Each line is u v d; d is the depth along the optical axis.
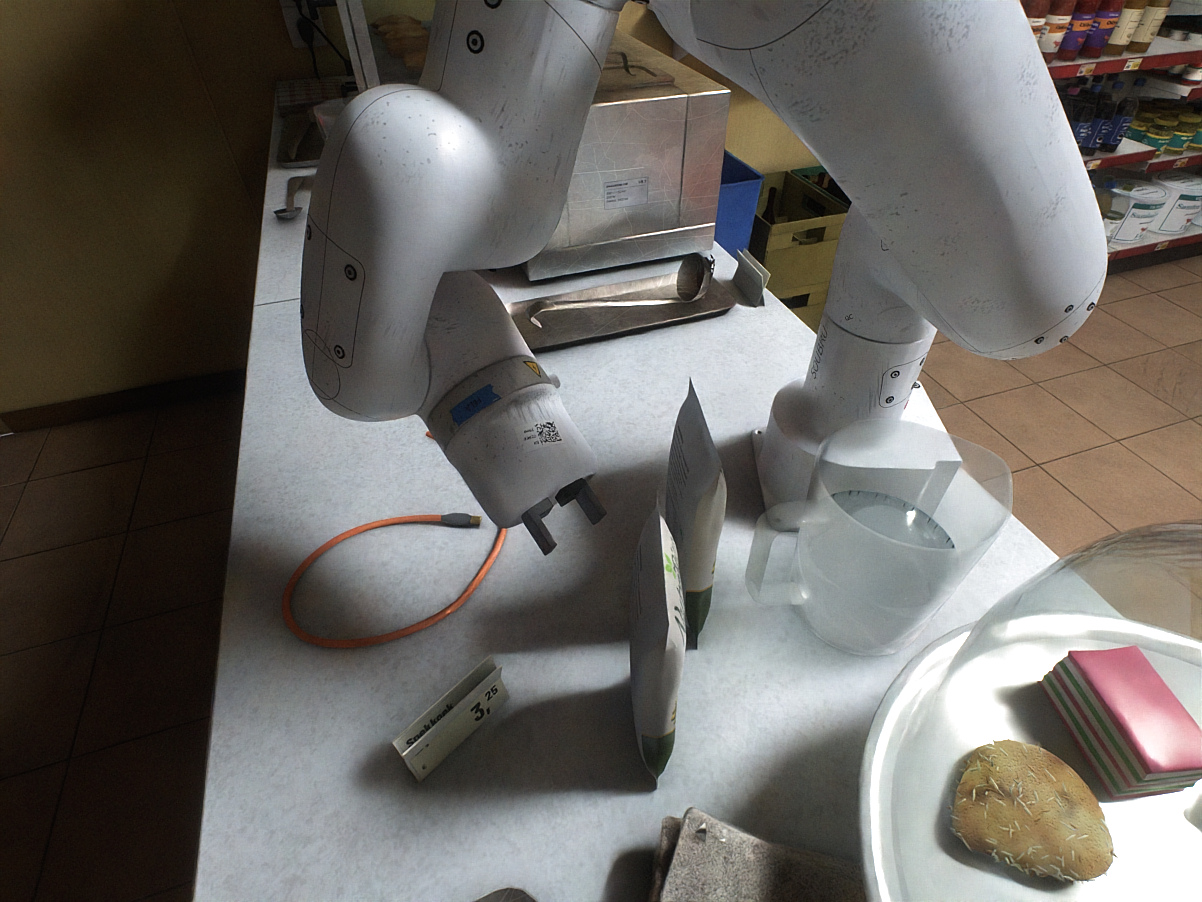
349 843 0.369
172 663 1.427
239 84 1.623
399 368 0.317
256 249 1.892
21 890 1.114
